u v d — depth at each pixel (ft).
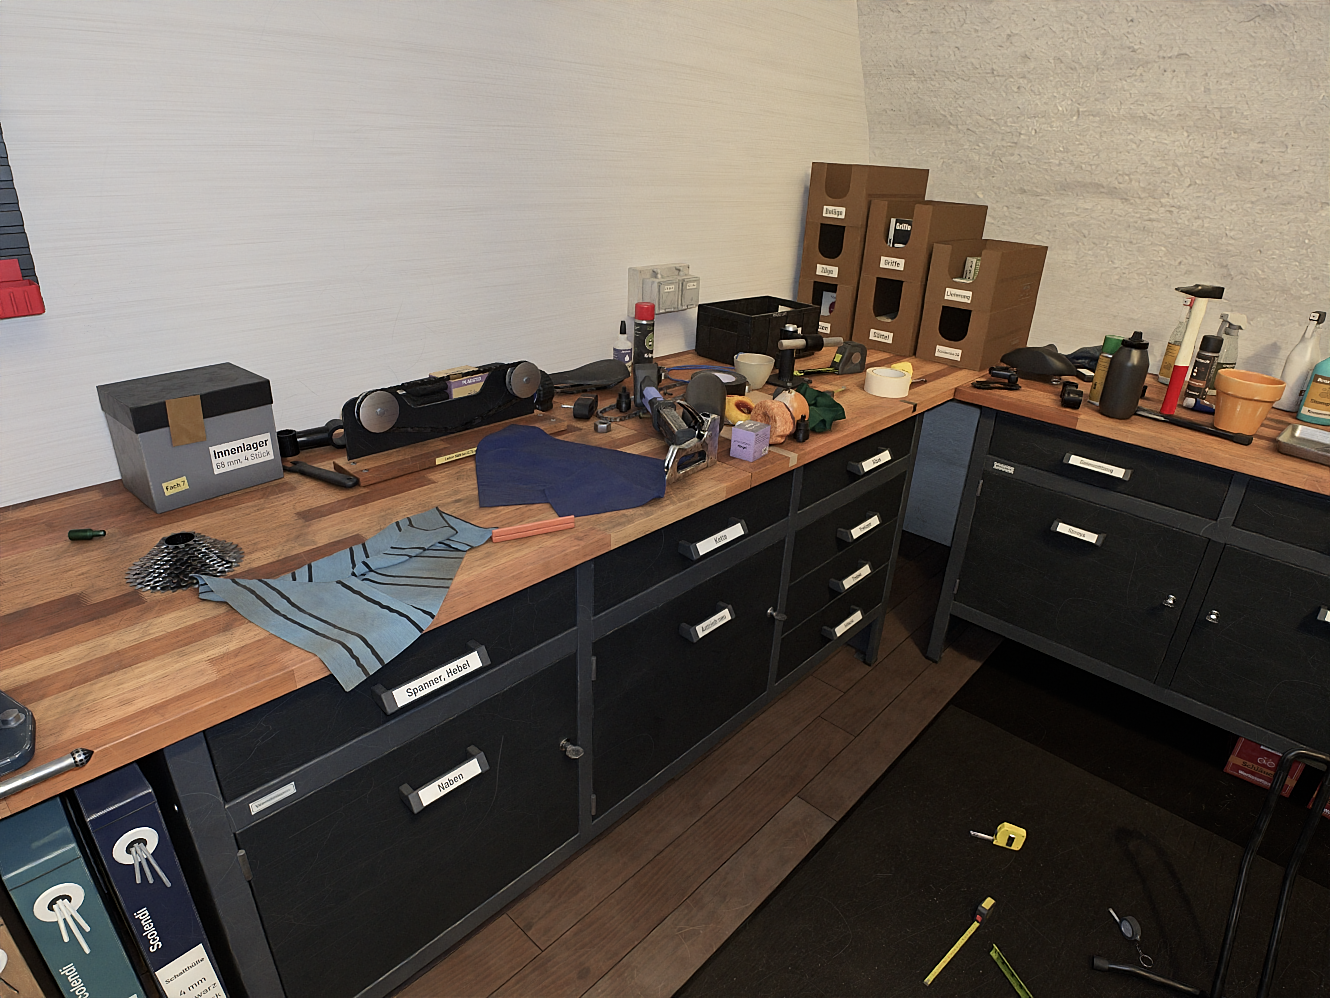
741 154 6.964
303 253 4.409
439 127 4.777
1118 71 6.411
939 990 4.365
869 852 5.283
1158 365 7.483
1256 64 5.728
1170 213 6.780
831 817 5.584
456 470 4.282
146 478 3.550
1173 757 6.264
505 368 4.651
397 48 4.417
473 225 5.185
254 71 3.906
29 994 2.407
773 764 6.063
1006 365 7.247
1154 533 5.719
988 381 6.444
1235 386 5.462
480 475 4.218
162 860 2.668
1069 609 6.341
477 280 5.348
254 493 3.887
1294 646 5.252
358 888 3.303
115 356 3.856
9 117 3.230
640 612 4.226
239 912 2.865
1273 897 4.971
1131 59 6.283
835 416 5.189
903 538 9.862
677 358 6.852
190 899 2.802
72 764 1.896
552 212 5.632
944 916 4.827
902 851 5.299
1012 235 7.957
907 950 4.600
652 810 5.578
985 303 6.724
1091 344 7.870
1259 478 5.138
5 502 3.677
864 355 6.620
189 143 3.798
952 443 9.282
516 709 3.716
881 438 5.868
